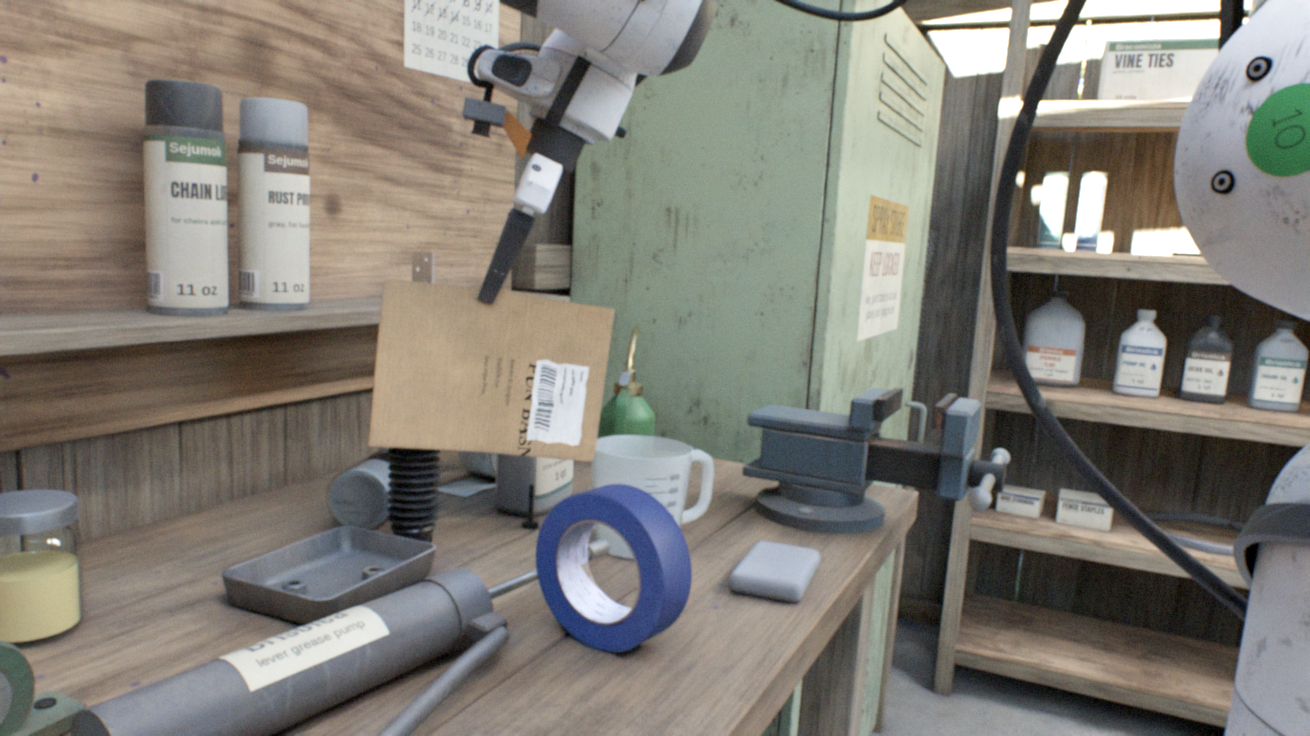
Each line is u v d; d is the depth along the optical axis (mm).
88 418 834
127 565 801
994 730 2358
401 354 809
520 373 846
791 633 740
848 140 1319
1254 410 2217
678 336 1439
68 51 778
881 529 1031
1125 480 2701
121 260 844
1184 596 2669
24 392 780
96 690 589
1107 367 2687
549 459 1002
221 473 991
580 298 1508
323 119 1041
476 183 1310
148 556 825
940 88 1947
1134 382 2332
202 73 895
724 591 822
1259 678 323
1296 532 303
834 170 1305
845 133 1300
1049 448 2783
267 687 524
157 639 664
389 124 1138
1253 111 243
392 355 806
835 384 1423
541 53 787
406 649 607
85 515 857
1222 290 2538
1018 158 383
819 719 1208
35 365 785
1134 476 2690
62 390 809
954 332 2864
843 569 895
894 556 2243
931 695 2529
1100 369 2696
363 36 1080
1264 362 2213
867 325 1576
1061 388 2412
